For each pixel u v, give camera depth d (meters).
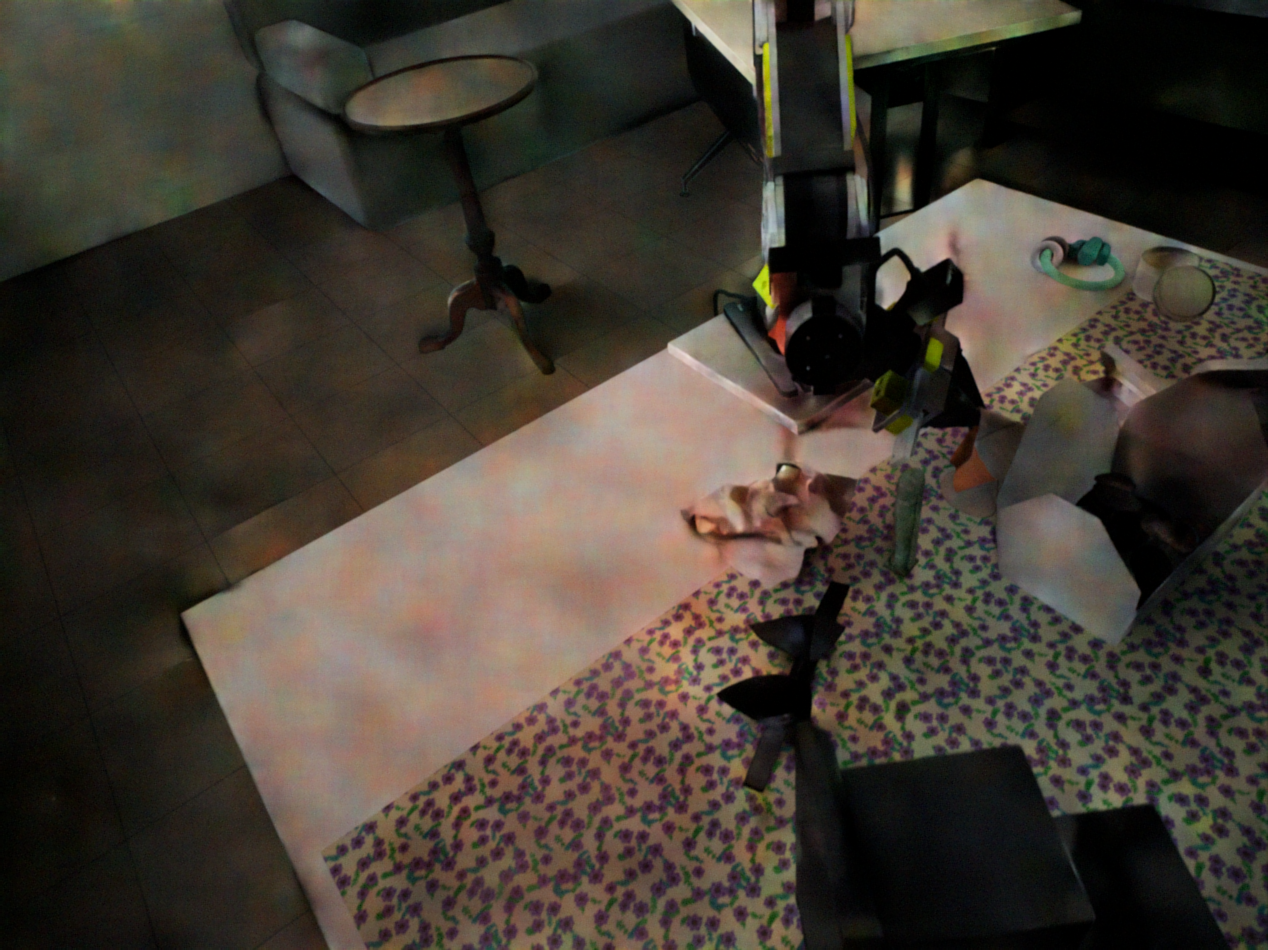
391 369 2.499
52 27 3.003
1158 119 2.839
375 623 0.849
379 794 0.713
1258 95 2.636
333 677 0.806
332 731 0.763
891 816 0.433
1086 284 1.099
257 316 2.828
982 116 3.284
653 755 0.707
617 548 0.883
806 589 0.813
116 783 1.593
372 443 2.253
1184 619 0.740
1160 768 0.648
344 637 0.840
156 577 1.982
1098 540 0.660
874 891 0.409
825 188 0.702
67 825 1.542
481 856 0.663
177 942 1.365
